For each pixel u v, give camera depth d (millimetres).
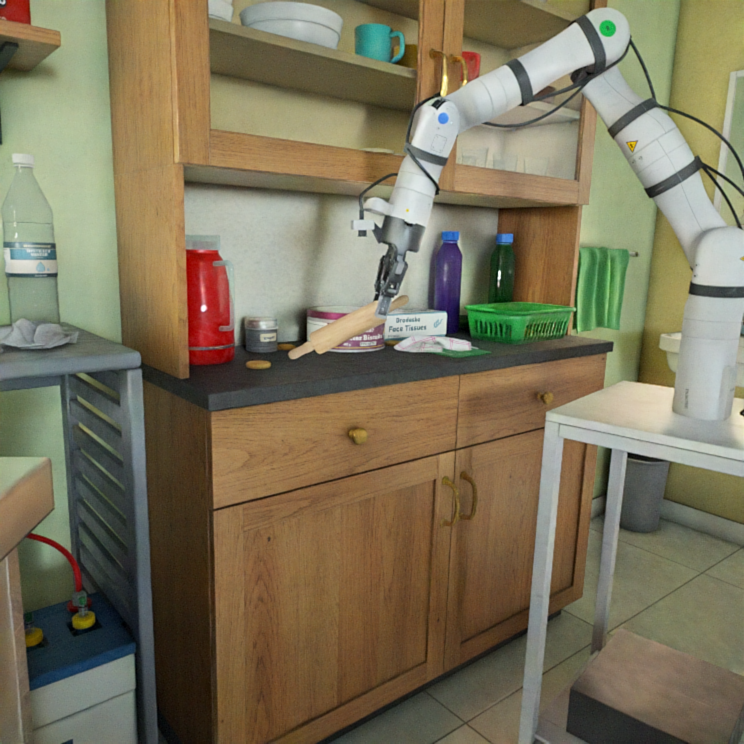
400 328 1646
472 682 1658
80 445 1200
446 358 1420
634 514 2556
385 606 1404
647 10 2331
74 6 1199
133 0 1121
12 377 839
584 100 1688
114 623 1080
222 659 1151
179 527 1211
